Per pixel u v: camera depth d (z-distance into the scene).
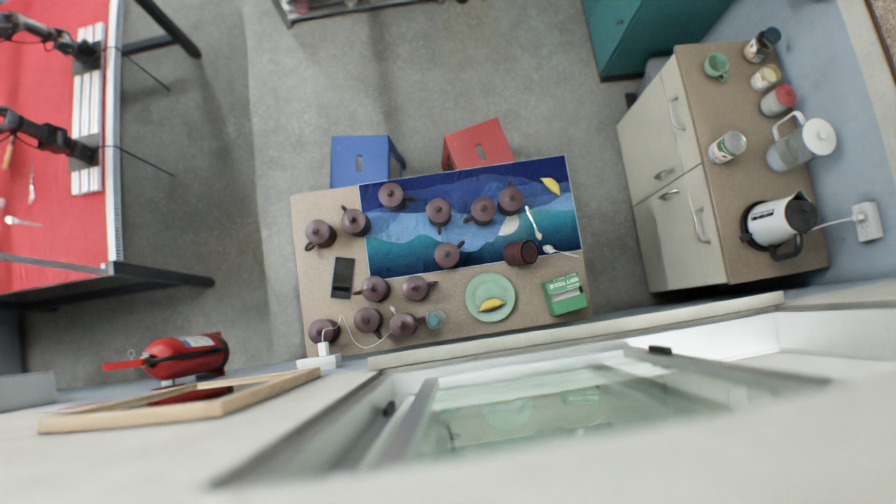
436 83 2.566
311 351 1.667
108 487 0.341
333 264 1.704
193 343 1.622
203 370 1.689
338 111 2.546
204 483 0.335
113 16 1.740
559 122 2.542
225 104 2.551
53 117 1.686
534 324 1.681
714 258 1.696
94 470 0.402
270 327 2.409
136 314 2.413
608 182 2.503
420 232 1.718
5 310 2.058
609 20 2.196
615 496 0.220
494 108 2.550
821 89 1.507
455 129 2.535
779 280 1.916
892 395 0.272
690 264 1.886
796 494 0.182
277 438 0.478
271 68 2.576
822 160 1.567
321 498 0.278
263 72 2.573
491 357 1.116
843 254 1.534
